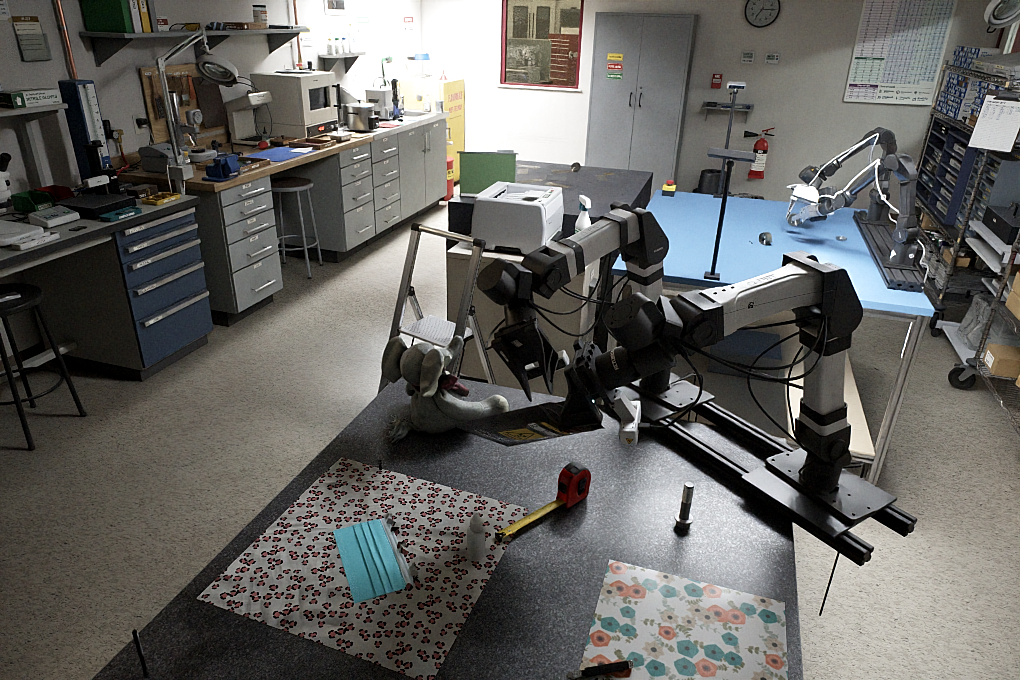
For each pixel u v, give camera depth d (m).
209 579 1.092
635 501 1.294
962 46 4.925
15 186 3.479
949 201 4.688
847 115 6.516
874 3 6.105
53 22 3.534
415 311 3.157
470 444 1.450
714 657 0.983
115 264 3.300
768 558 1.167
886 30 6.157
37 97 3.199
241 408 3.378
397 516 1.234
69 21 3.616
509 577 1.113
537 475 1.359
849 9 6.181
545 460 1.405
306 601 1.056
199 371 3.705
